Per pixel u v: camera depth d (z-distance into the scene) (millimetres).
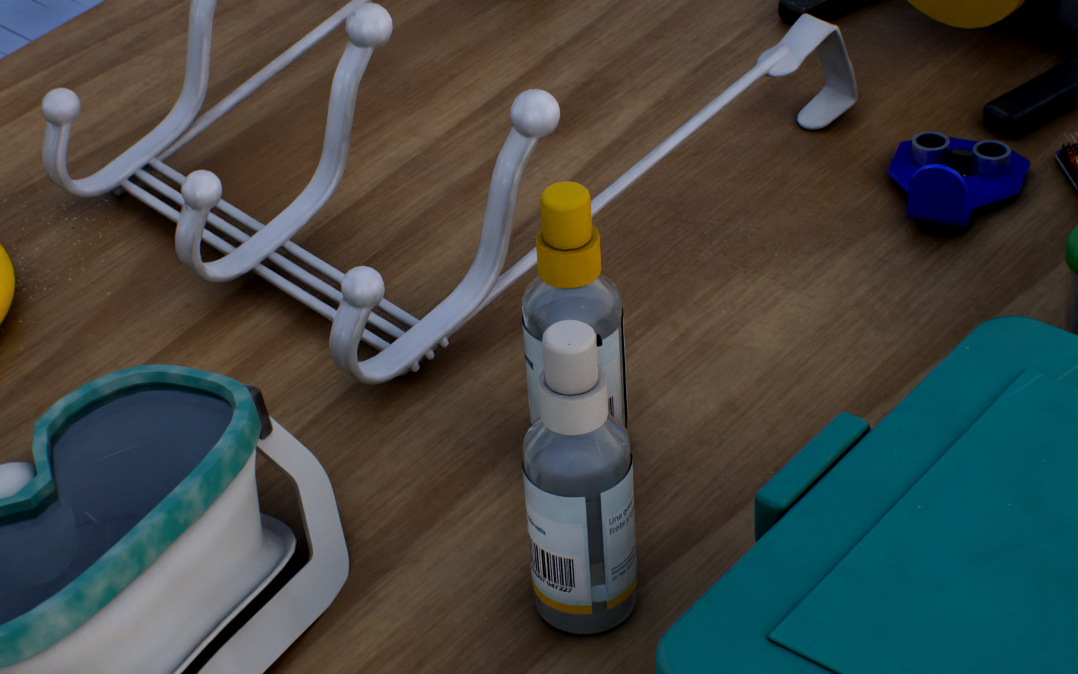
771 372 881
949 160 983
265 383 893
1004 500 678
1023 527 669
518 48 1085
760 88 1045
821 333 899
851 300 915
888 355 885
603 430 761
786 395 870
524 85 1058
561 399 720
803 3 1080
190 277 952
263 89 1068
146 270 958
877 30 1080
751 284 927
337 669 768
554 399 721
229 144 1032
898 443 704
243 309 932
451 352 902
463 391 882
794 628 641
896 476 692
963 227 950
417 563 807
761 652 637
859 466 696
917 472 693
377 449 858
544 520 746
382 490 839
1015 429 704
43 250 974
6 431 878
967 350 738
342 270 950
